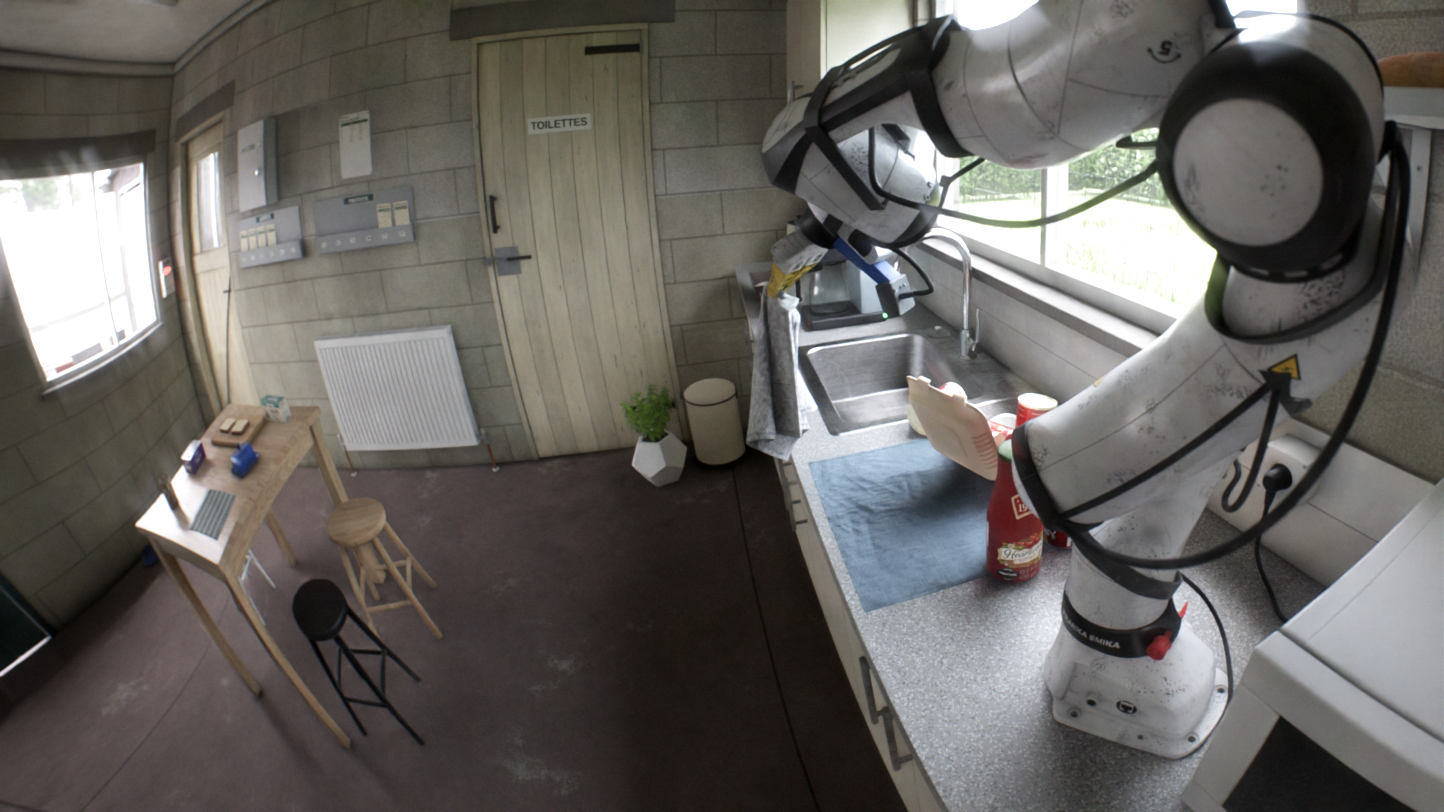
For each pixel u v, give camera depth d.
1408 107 0.352
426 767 0.543
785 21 2.493
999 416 1.145
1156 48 0.289
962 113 0.379
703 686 1.277
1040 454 0.432
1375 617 0.319
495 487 2.000
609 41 2.151
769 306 0.740
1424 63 0.399
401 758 0.492
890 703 0.533
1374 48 0.566
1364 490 0.606
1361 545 0.602
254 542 0.725
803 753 1.110
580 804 0.752
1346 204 0.213
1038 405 1.025
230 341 1.215
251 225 1.265
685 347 2.566
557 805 0.713
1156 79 0.302
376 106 1.661
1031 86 0.339
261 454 0.682
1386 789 0.194
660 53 2.270
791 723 1.202
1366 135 0.210
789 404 0.722
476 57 1.871
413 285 1.890
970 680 0.562
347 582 1.054
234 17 0.843
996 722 0.502
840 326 1.760
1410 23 0.517
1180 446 0.384
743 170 2.548
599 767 0.900
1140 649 0.482
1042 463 0.427
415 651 0.974
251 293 1.294
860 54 0.460
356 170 1.652
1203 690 0.471
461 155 1.928
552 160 2.135
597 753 0.944
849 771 1.071
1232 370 0.335
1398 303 0.269
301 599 0.530
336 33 1.447
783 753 1.100
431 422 1.923
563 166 2.163
